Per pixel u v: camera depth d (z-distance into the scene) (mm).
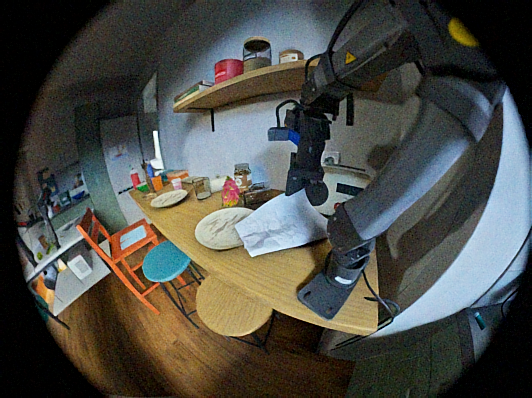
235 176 615
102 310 426
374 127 376
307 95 213
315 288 213
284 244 305
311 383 346
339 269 196
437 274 108
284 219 363
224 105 609
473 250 58
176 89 710
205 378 340
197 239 320
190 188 707
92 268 605
